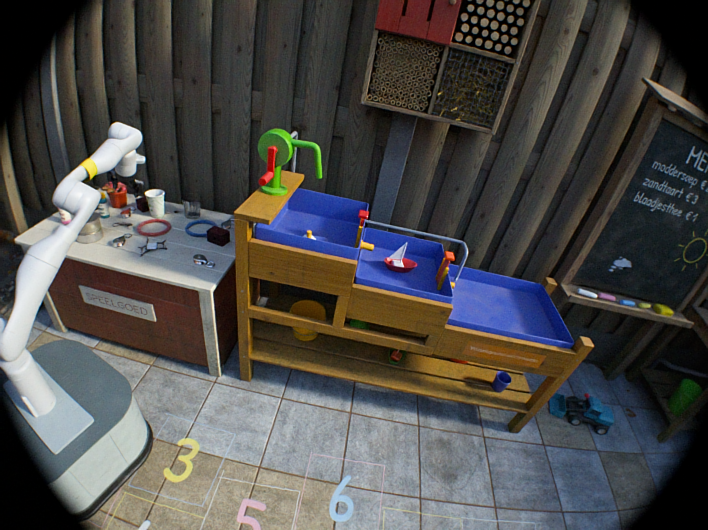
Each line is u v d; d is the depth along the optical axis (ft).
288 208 4.503
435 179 4.814
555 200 4.767
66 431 2.638
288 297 5.433
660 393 5.201
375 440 4.289
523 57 3.818
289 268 3.467
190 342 4.331
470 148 4.419
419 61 3.810
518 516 3.695
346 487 3.728
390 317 3.687
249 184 5.104
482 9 3.169
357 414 4.566
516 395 4.586
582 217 4.853
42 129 4.836
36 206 5.736
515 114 4.110
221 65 4.245
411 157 4.577
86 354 3.385
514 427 4.617
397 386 4.383
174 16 3.925
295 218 4.347
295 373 4.930
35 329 4.491
